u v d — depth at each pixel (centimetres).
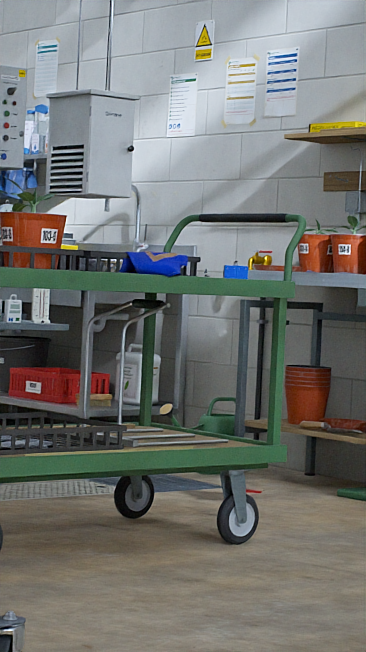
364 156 630.1
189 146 717.8
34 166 784.4
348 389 634.9
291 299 662.4
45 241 415.2
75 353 786.1
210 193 705.5
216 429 632.4
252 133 683.8
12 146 597.5
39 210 813.8
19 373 728.7
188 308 716.3
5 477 408.6
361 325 629.8
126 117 619.8
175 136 725.6
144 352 515.0
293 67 663.8
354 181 631.7
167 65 731.6
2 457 402.7
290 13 666.0
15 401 719.2
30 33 823.4
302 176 658.4
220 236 699.5
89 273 416.3
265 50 678.0
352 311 633.9
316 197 651.5
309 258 624.0
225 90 698.3
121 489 502.3
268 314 673.6
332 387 642.2
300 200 659.1
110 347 763.0
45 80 811.4
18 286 402.0
